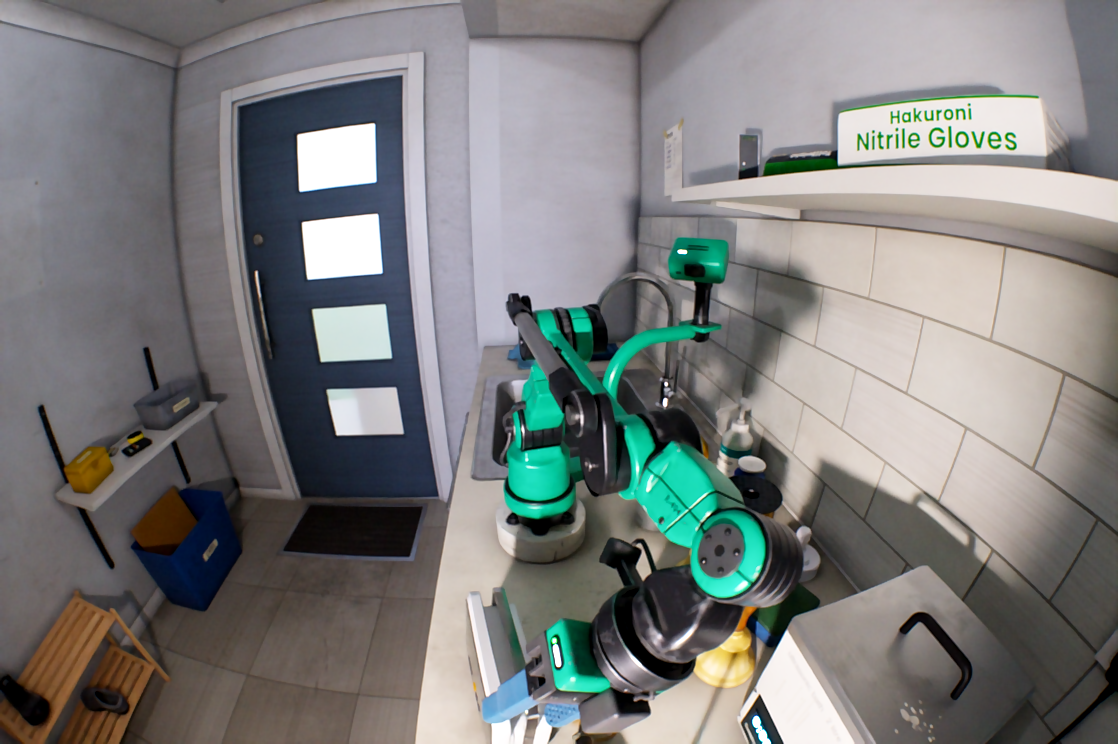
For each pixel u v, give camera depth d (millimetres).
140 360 1282
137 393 1253
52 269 745
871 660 213
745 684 376
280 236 1607
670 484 207
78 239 866
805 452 638
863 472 498
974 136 187
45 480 670
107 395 1068
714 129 888
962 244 323
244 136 1430
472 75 1319
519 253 1555
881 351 467
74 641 498
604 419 219
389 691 1064
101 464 865
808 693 229
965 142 197
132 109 1003
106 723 431
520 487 580
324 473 2002
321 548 1674
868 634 236
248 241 1588
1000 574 250
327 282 1703
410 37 1391
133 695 605
